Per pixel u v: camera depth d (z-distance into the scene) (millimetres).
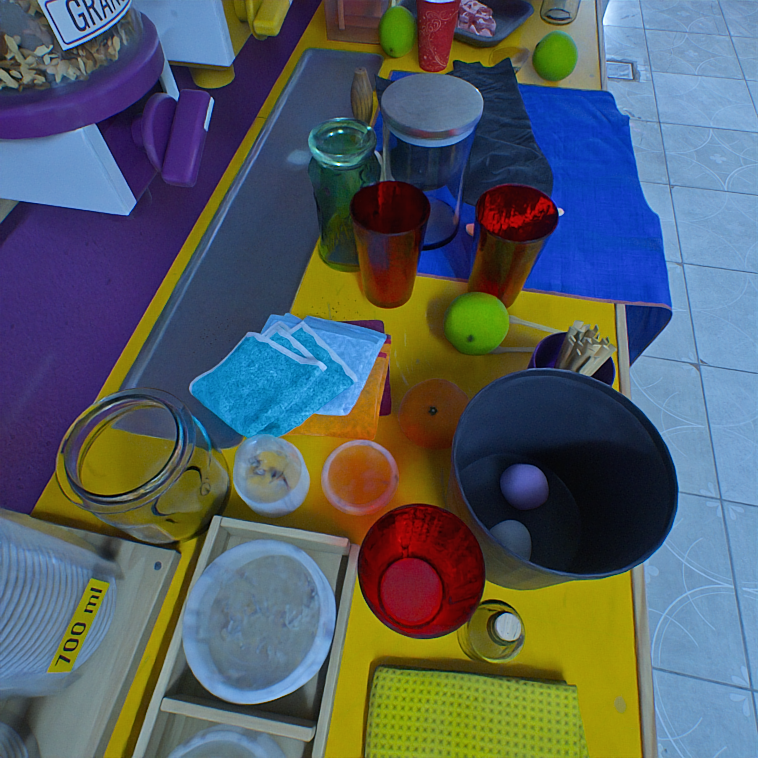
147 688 369
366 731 348
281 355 479
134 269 559
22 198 299
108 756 348
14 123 237
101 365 531
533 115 747
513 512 431
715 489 1361
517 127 724
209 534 383
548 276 577
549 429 407
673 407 1494
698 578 1242
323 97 777
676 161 2110
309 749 342
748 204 1964
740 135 2202
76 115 243
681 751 1061
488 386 341
